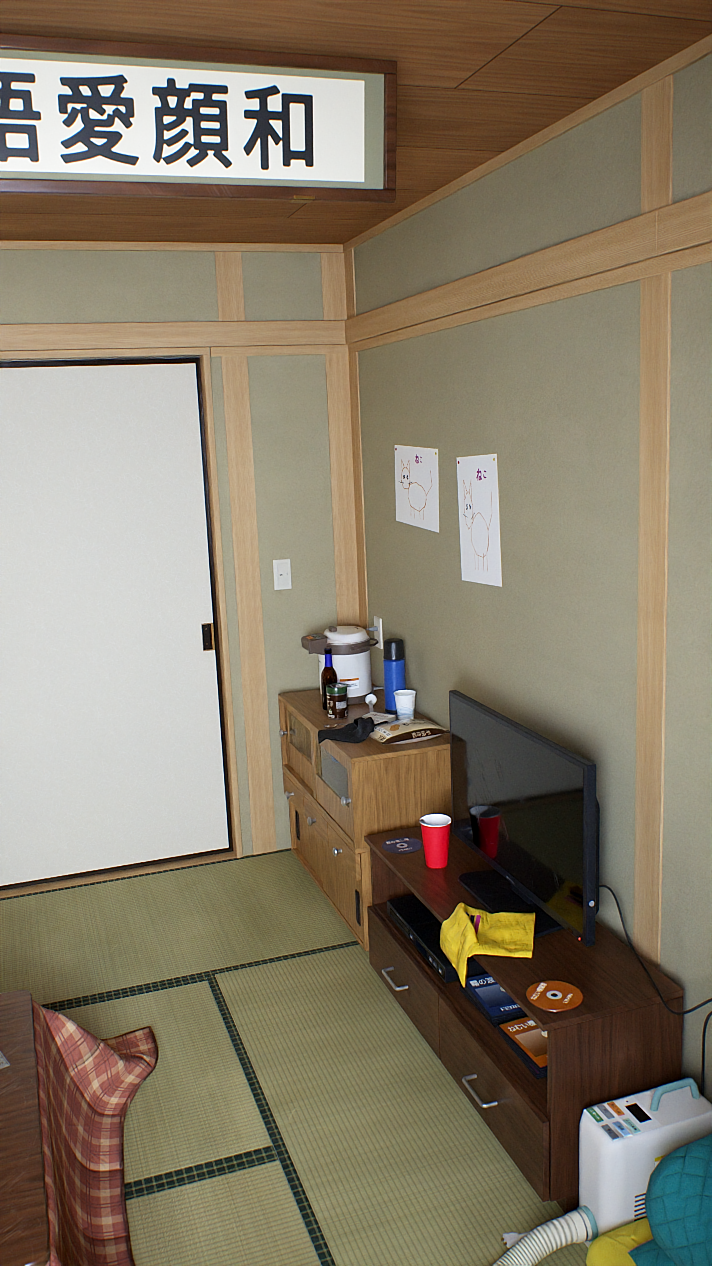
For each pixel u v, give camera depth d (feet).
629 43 6.270
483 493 9.825
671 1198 5.604
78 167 5.647
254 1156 7.991
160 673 13.124
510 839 8.543
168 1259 7.005
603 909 8.496
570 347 8.103
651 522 7.293
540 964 7.653
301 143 5.994
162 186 5.781
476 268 9.491
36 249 11.640
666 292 6.862
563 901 7.775
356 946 11.205
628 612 7.716
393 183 6.197
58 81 5.494
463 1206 7.376
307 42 6.044
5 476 12.122
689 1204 5.509
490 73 6.721
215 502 12.791
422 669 11.786
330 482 13.269
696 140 6.444
